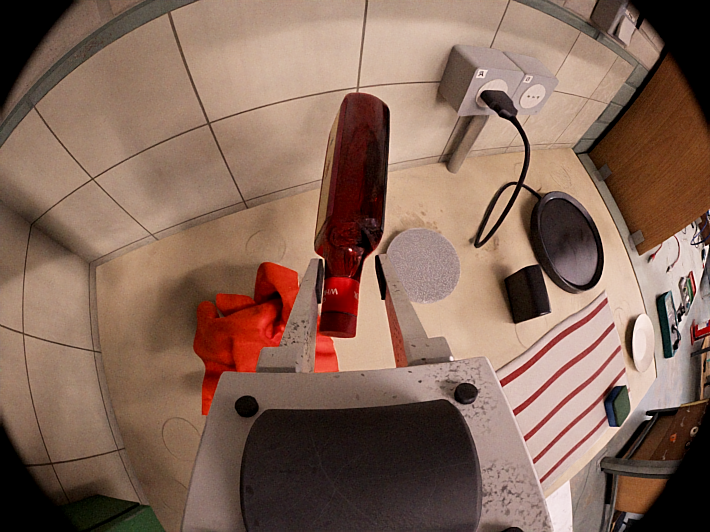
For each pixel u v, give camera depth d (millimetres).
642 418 1049
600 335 360
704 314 1382
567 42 206
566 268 376
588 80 279
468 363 73
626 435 1019
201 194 325
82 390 229
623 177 453
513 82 232
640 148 365
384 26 190
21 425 84
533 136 427
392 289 132
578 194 454
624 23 109
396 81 260
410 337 99
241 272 363
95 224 270
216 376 301
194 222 372
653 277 447
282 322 300
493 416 57
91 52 99
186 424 292
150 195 283
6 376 92
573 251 387
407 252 369
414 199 414
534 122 384
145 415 287
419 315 359
